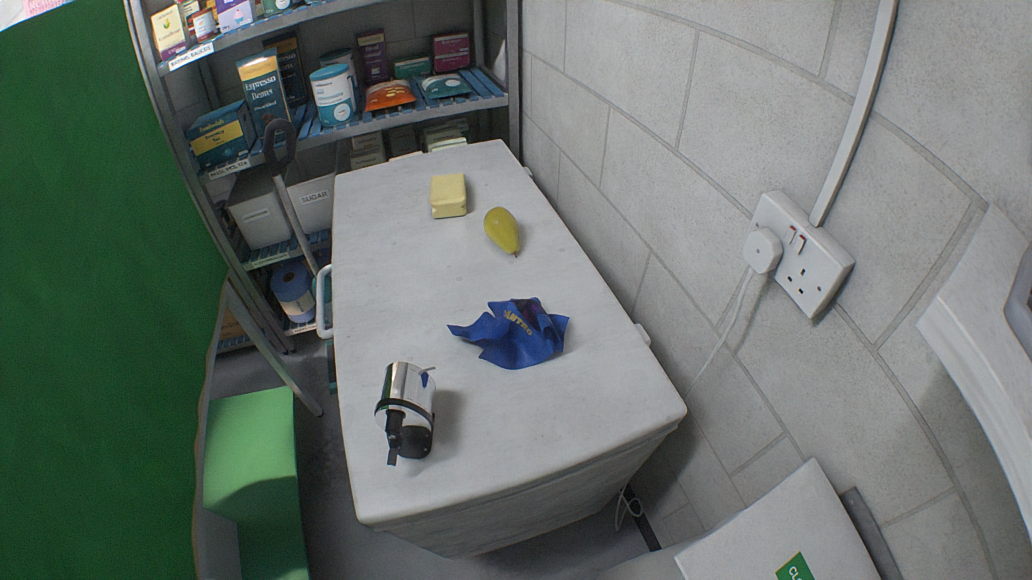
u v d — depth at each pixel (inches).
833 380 15.39
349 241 35.27
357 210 38.75
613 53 27.61
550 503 28.13
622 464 26.56
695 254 25.57
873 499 12.03
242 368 61.94
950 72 6.14
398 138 61.11
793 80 13.94
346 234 36.02
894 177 10.33
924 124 8.17
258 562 31.66
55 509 6.03
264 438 44.19
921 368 9.99
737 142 19.04
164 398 19.39
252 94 36.17
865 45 9.46
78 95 11.80
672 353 31.11
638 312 35.38
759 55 15.29
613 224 36.01
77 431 9.94
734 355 23.46
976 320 2.86
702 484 29.20
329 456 51.78
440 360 26.27
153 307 20.61
